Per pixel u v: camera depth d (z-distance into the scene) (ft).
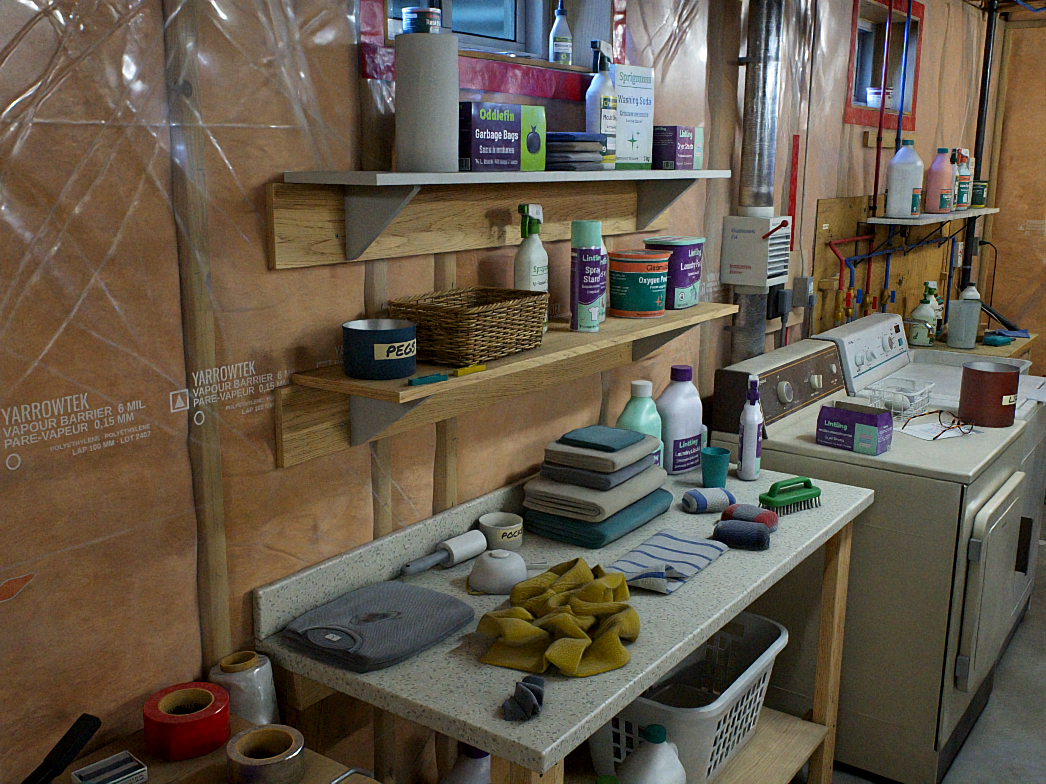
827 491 8.668
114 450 5.083
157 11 4.994
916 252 15.970
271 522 5.944
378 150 6.258
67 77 4.657
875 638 9.170
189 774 4.911
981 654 9.312
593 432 7.796
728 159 10.308
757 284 10.161
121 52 4.821
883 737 9.282
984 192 16.255
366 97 6.162
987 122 18.716
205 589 5.677
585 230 7.232
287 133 5.730
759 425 8.830
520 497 7.864
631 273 7.948
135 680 5.326
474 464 7.465
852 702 9.399
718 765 8.105
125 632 5.264
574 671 5.489
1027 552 10.042
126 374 5.099
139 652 5.333
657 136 8.308
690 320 8.129
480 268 7.223
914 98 14.945
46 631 4.906
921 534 8.777
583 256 7.272
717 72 9.783
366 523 6.594
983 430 9.847
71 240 4.778
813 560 9.390
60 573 4.960
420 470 6.976
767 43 9.843
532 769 4.867
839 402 9.421
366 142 6.223
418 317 6.155
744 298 10.385
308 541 6.206
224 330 5.534
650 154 8.235
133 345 5.111
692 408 9.052
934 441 9.444
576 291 7.344
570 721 5.092
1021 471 10.812
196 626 5.661
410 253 6.509
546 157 6.985
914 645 8.974
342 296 6.172
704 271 10.194
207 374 5.449
